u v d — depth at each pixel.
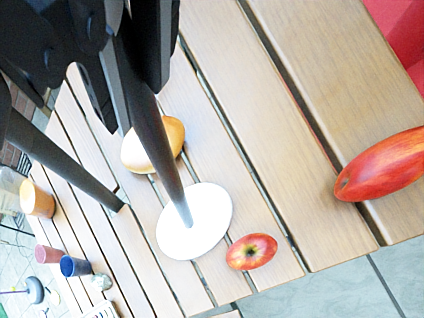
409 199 0.195
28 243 1.961
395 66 0.182
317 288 0.695
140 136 0.113
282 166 0.246
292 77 0.223
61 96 0.442
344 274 0.645
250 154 0.263
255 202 0.273
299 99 0.228
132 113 0.096
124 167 0.388
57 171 0.272
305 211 0.244
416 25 0.406
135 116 0.098
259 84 0.241
